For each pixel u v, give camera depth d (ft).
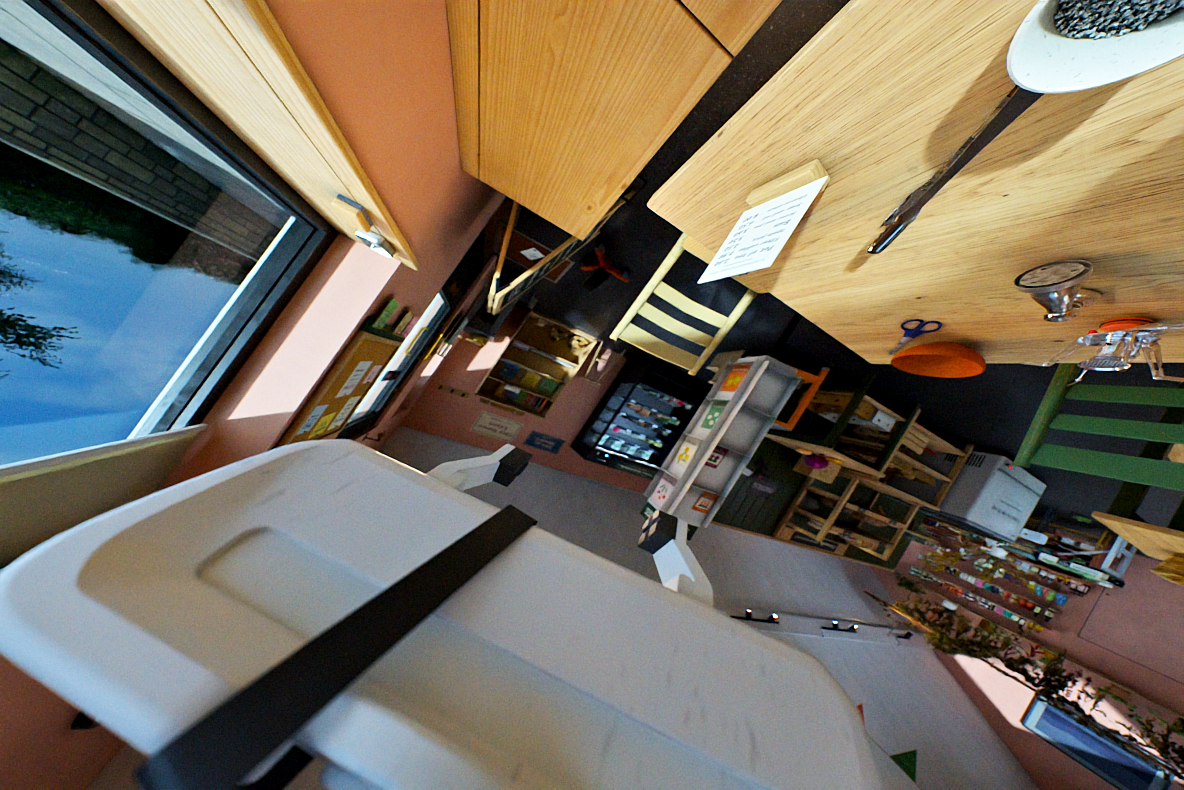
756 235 1.221
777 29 2.269
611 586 0.313
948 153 0.951
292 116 1.420
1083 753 15.200
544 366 14.665
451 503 0.342
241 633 0.199
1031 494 10.006
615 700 0.233
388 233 2.579
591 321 11.746
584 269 6.868
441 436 13.744
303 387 3.298
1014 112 0.759
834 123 0.984
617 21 1.575
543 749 0.204
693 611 0.317
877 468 7.873
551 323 13.750
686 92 1.776
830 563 22.449
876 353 2.282
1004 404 6.382
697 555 16.182
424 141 2.430
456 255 5.145
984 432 8.211
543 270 4.867
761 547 19.651
